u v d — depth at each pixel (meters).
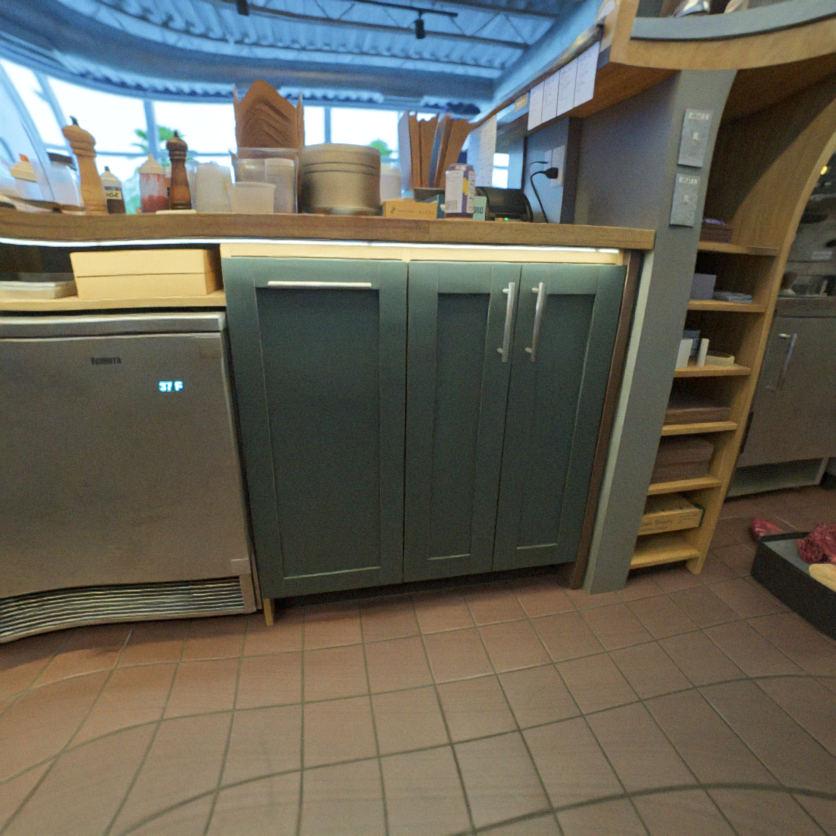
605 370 1.151
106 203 1.120
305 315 0.962
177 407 0.934
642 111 1.022
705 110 0.938
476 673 1.106
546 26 3.712
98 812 0.836
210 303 0.928
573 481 1.251
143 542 1.020
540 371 1.123
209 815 0.807
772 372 1.600
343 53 4.289
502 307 1.038
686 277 1.073
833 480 1.987
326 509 1.132
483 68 4.586
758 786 0.900
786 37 0.938
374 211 1.281
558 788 0.845
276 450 1.052
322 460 1.084
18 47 3.524
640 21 0.860
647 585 1.414
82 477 0.940
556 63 1.033
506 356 1.034
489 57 4.447
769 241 1.138
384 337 1.005
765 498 1.928
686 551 1.437
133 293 0.905
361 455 1.101
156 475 0.974
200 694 1.012
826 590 1.192
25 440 0.890
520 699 1.035
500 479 1.201
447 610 1.306
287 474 1.078
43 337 0.844
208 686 1.035
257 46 4.125
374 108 5.467
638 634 1.221
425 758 0.896
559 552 1.330
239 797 0.822
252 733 0.931
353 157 1.186
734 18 0.899
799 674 1.115
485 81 4.041
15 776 0.909
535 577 1.450
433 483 1.171
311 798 0.819
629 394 1.152
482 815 0.802
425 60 4.455
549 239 0.974
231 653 1.134
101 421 0.911
